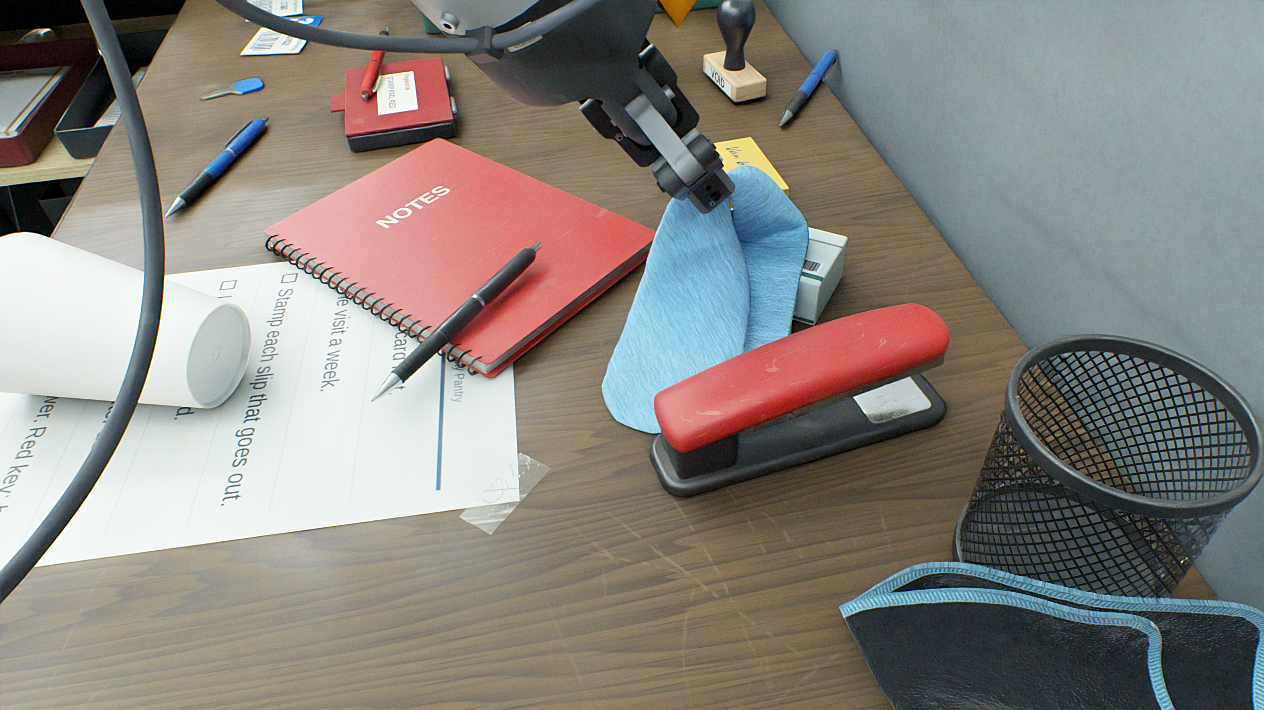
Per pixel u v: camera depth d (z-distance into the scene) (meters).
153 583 0.374
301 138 0.665
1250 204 0.337
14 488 0.415
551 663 0.340
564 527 0.387
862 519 0.385
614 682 0.333
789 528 0.383
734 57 0.677
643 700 0.327
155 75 0.760
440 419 0.439
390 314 0.496
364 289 0.501
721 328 0.457
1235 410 0.300
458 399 0.449
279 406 0.450
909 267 0.518
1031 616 0.319
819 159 0.614
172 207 0.585
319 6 0.867
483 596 0.363
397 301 0.492
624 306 0.501
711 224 0.439
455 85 0.723
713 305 0.457
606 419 0.435
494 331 0.470
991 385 0.443
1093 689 0.316
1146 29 0.378
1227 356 0.360
